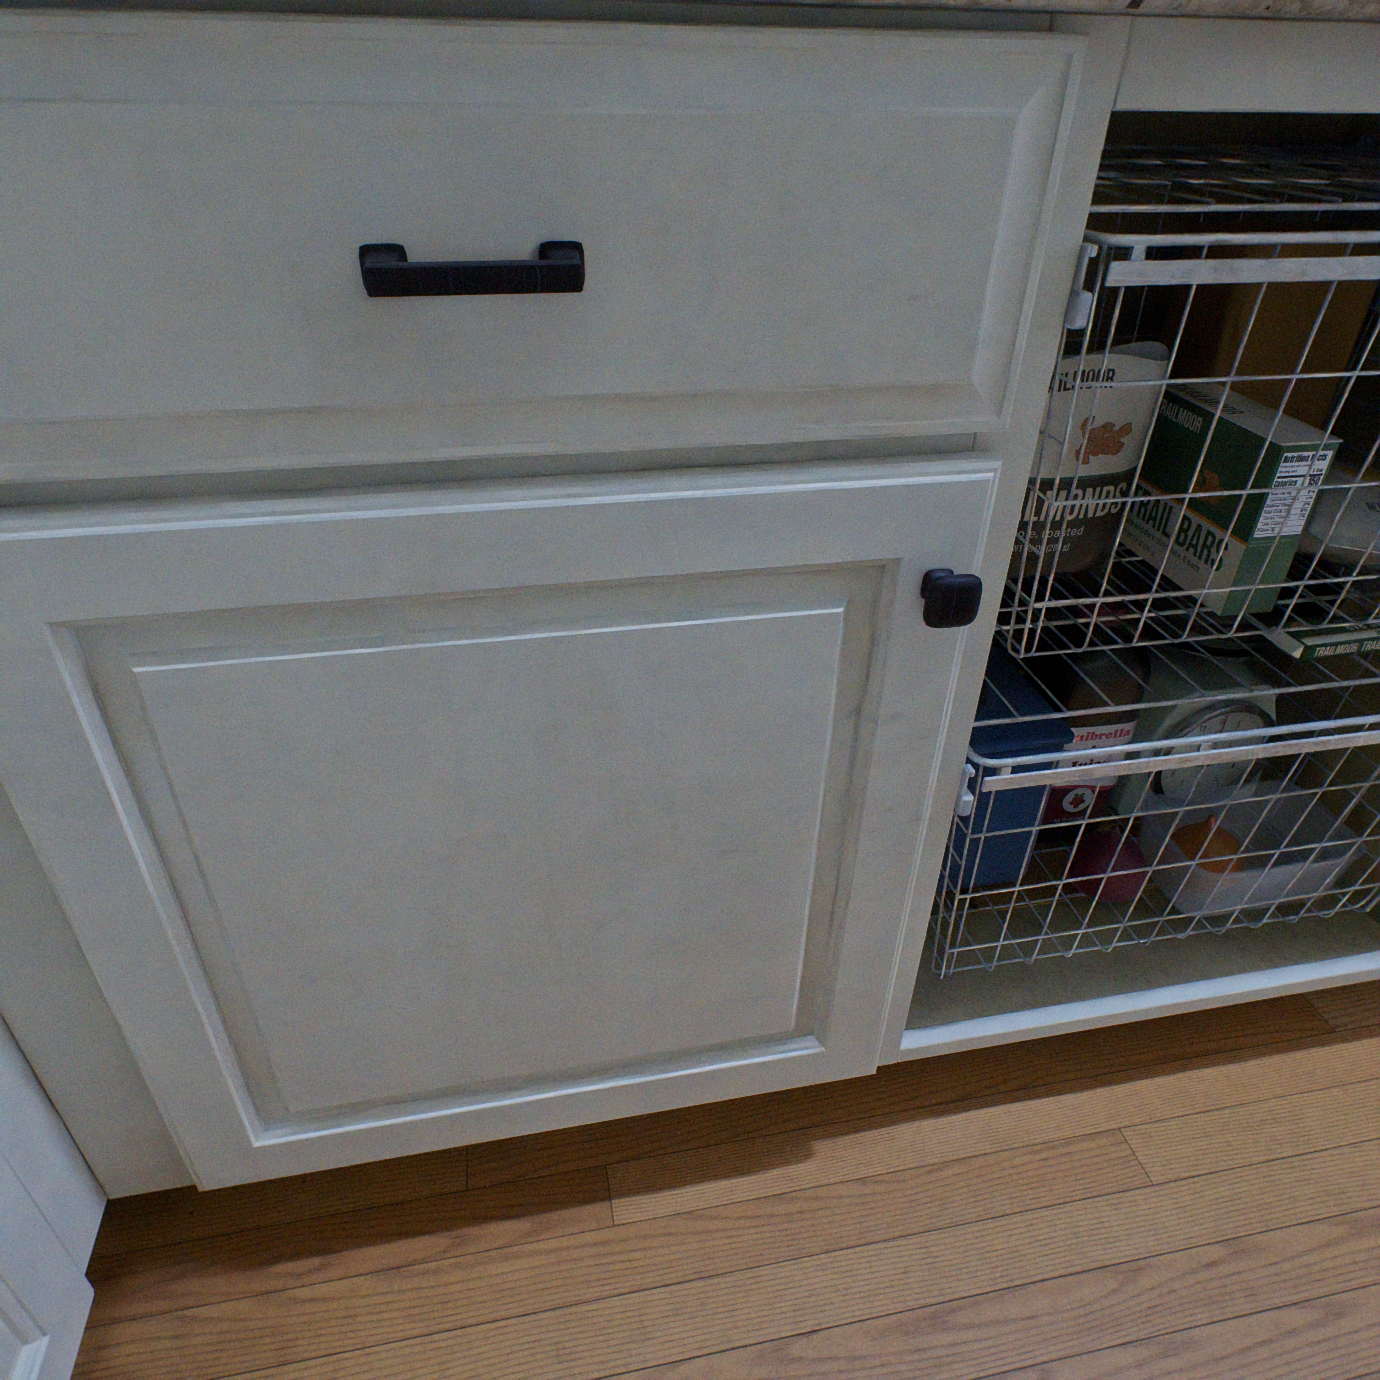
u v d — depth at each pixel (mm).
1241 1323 796
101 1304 793
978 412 514
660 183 417
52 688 489
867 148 426
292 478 476
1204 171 904
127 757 531
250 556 472
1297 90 470
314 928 614
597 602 535
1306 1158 917
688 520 508
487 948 654
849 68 413
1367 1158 918
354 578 489
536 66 391
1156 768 708
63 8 353
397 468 484
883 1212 867
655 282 439
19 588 458
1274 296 839
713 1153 911
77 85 364
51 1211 667
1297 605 980
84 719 503
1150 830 1089
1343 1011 1060
